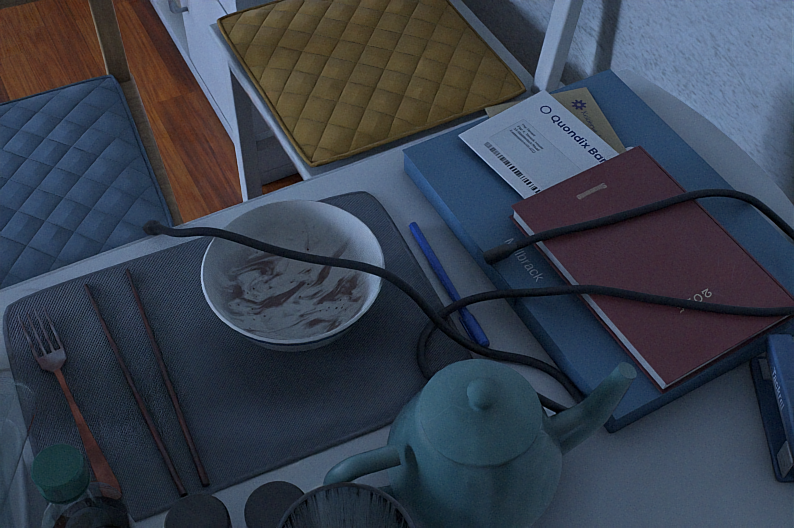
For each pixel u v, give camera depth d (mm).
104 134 1412
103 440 809
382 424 821
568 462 805
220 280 859
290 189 984
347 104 1452
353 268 833
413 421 709
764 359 860
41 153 1381
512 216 920
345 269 890
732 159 1017
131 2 2368
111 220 1315
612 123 1008
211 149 2071
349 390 841
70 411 825
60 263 1276
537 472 701
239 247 881
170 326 879
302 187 986
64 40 2280
